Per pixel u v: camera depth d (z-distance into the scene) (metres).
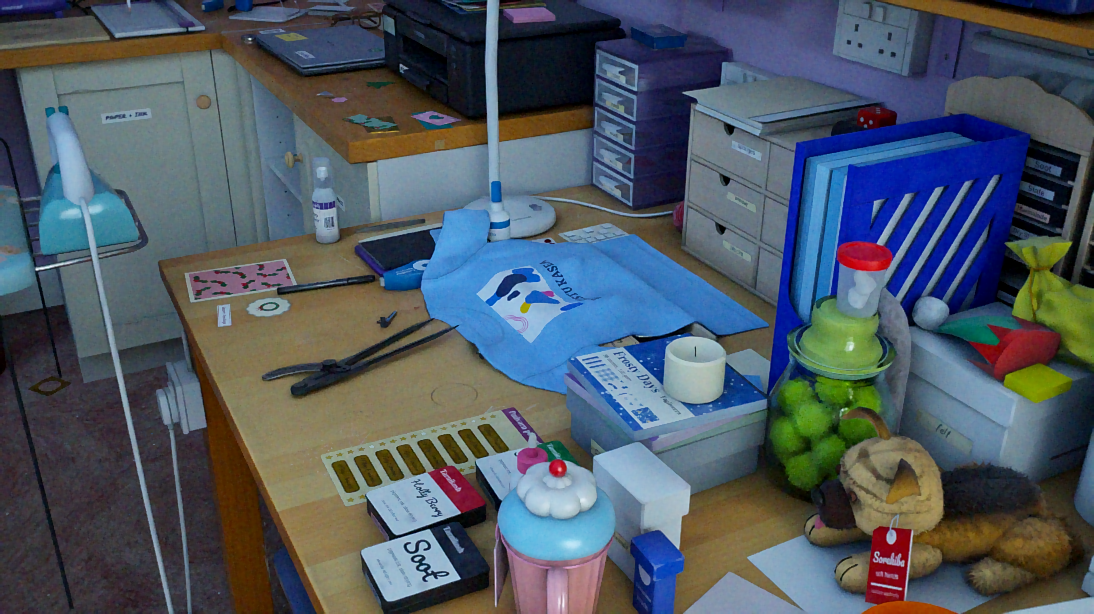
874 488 0.908
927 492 0.902
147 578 2.056
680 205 1.668
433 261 1.494
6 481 2.340
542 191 1.918
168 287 1.530
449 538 0.974
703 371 1.015
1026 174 1.153
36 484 2.330
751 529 1.022
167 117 2.505
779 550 0.994
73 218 1.302
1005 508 0.948
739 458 1.085
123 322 2.653
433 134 1.764
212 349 1.342
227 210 2.655
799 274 1.151
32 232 3.022
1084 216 1.121
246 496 1.723
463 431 1.173
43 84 2.344
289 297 1.480
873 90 1.496
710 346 1.049
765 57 1.690
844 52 1.482
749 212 1.469
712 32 1.800
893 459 0.917
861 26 1.443
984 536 0.941
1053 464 1.094
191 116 2.522
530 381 1.267
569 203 1.821
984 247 1.167
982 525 0.941
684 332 1.352
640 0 1.977
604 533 0.836
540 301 1.397
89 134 2.438
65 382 2.726
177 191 2.586
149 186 2.549
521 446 1.147
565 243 1.605
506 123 1.821
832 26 1.543
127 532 2.182
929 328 1.126
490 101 1.694
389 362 1.314
